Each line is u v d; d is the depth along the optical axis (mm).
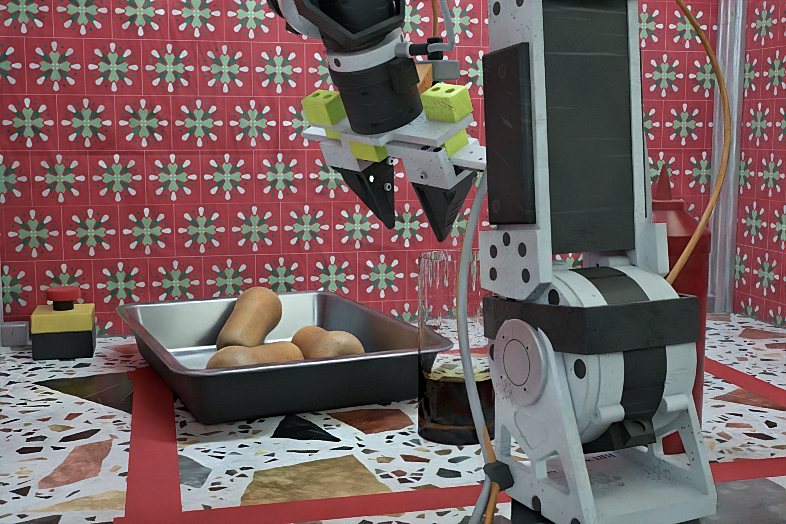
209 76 1261
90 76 1227
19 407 955
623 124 478
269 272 1312
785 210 1324
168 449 829
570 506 436
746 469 783
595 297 446
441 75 771
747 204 1409
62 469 781
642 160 483
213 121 1269
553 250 461
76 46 1219
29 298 1244
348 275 1338
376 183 789
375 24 683
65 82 1221
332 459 806
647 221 535
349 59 693
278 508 701
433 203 738
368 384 945
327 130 791
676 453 817
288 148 1297
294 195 1307
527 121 455
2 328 1214
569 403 439
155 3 1234
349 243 1333
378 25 674
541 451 453
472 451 826
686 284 799
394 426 895
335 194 1319
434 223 759
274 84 1282
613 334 433
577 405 438
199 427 892
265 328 1150
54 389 1021
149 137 1253
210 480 757
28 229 1233
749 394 1005
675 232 793
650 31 1396
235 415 899
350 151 769
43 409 948
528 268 454
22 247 1234
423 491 734
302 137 1299
